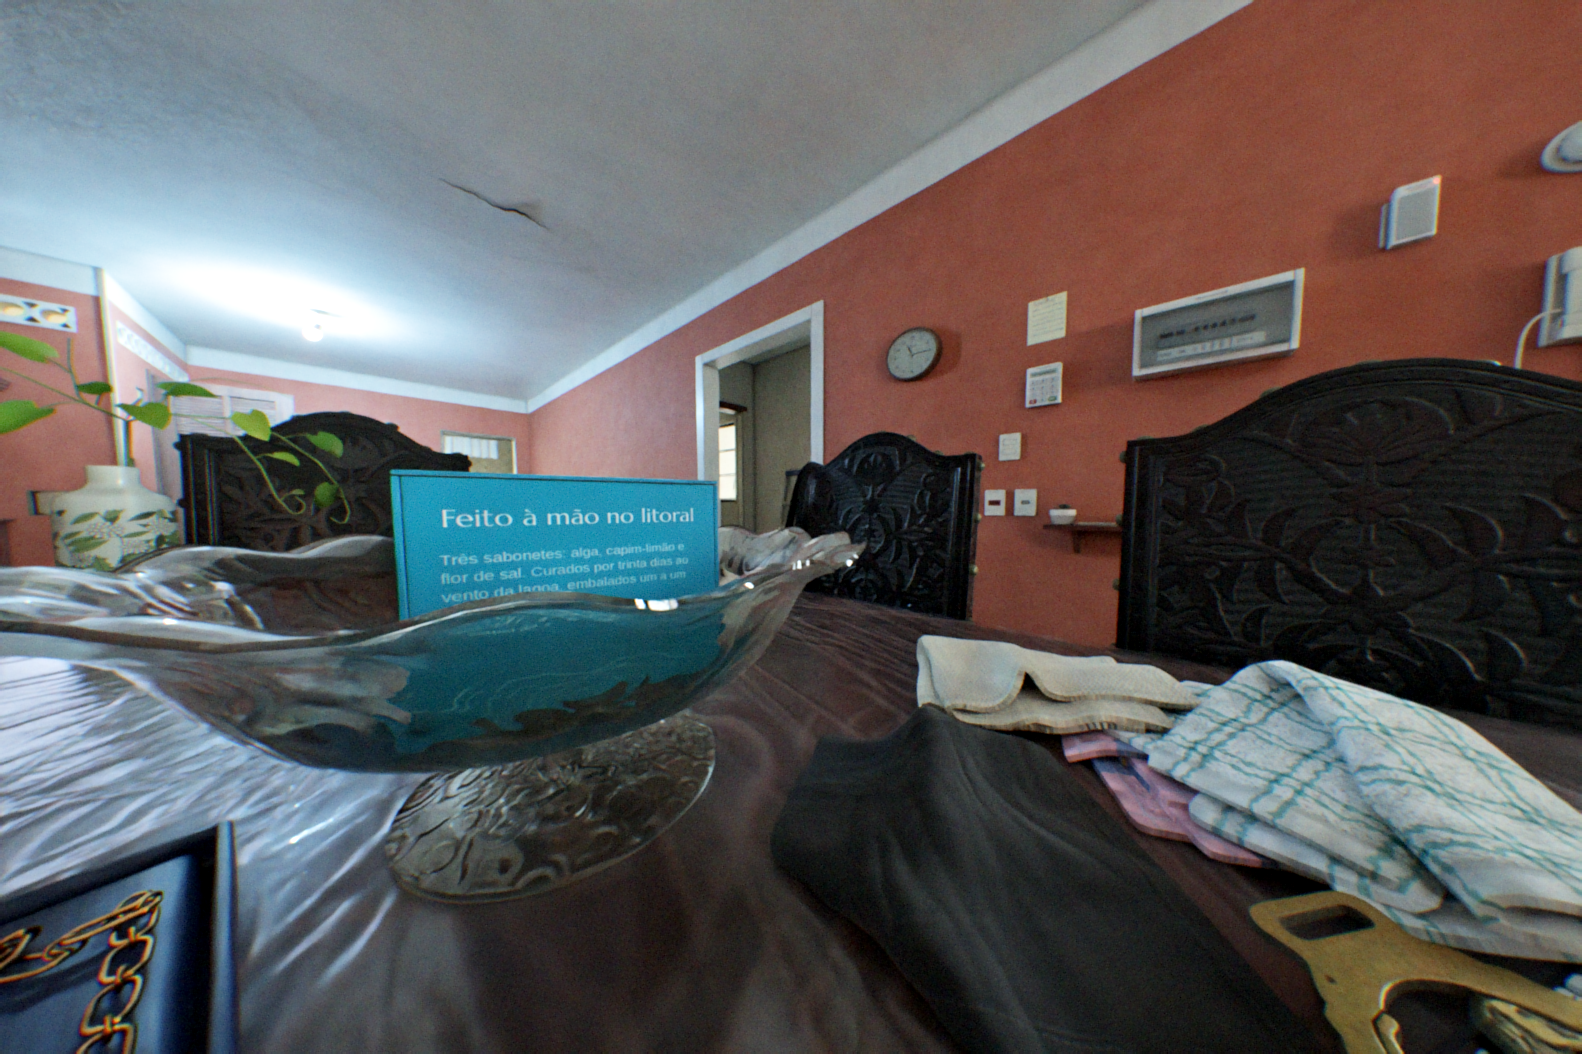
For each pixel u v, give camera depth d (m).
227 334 3.628
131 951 0.117
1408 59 0.951
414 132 1.681
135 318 2.978
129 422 0.540
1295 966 0.125
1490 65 0.884
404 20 1.295
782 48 1.377
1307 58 1.049
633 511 0.159
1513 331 0.881
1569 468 0.381
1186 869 0.159
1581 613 0.371
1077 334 1.409
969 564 0.742
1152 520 0.579
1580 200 0.827
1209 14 1.161
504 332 3.606
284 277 2.735
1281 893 0.149
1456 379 0.425
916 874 0.138
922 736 0.196
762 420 4.395
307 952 0.130
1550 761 0.224
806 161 1.829
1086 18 1.295
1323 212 1.044
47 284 2.493
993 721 0.251
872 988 0.120
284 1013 0.114
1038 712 0.247
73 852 0.168
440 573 0.127
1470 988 0.102
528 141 1.724
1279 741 0.187
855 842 0.152
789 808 0.180
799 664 0.365
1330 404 0.479
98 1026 0.096
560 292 2.937
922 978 0.115
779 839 0.164
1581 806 0.191
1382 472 0.449
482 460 8.101
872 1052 0.106
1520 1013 0.096
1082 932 0.133
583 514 0.149
